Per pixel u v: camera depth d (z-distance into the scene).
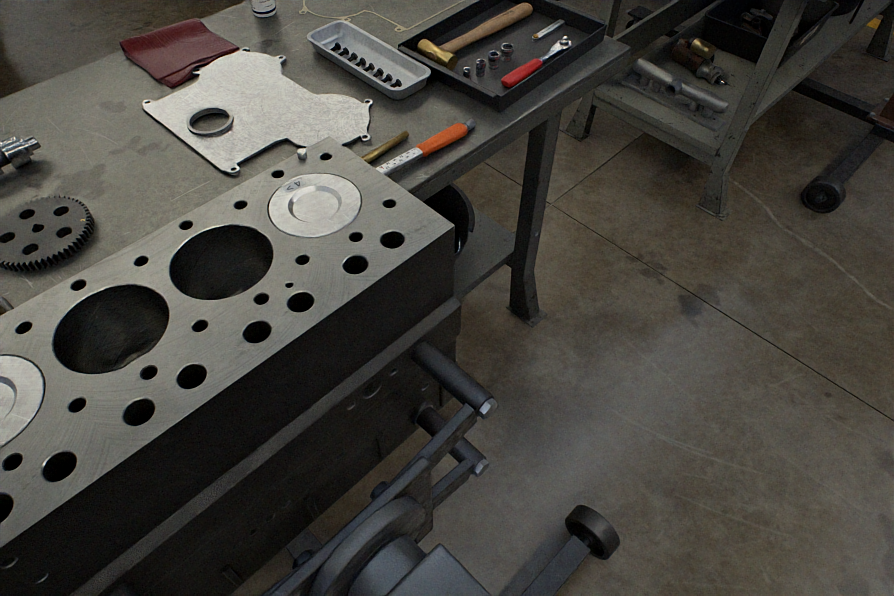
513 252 1.720
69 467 0.452
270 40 1.265
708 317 1.874
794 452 1.602
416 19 1.320
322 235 0.568
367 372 0.604
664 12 2.275
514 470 1.570
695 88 2.058
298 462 0.596
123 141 1.058
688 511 1.506
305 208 0.595
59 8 3.044
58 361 0.482
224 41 1.251
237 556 0.631
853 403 1.692
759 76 1.772
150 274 0.537
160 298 0.533
